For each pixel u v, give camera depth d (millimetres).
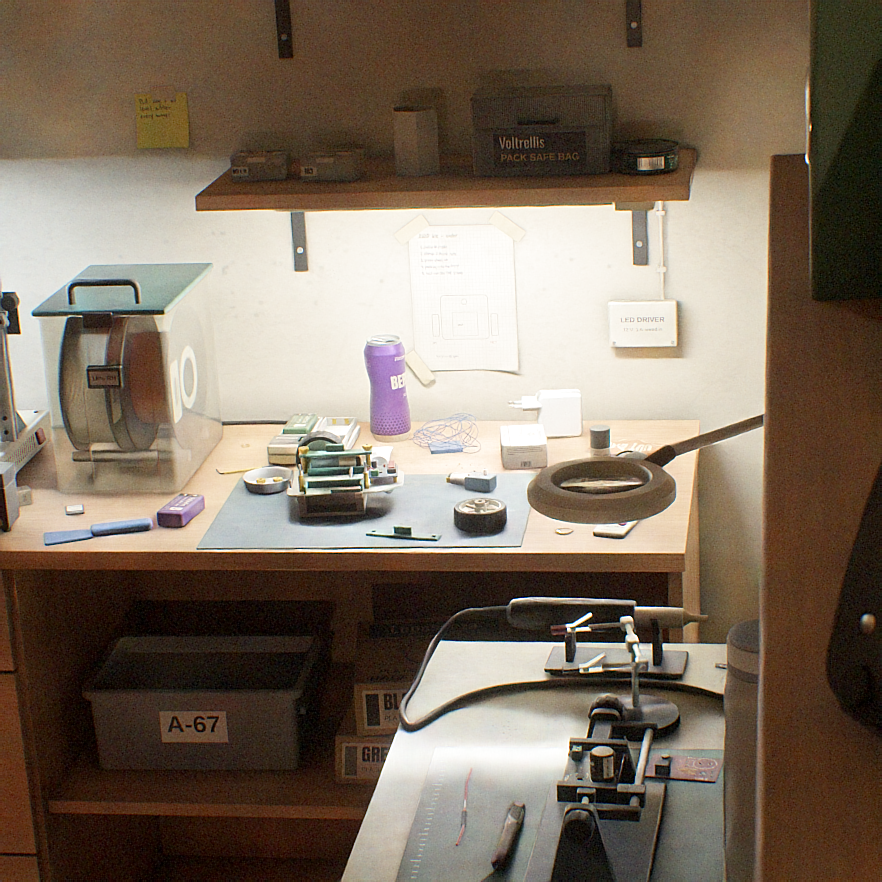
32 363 3216
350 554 2643
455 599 3195
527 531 2676
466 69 2987
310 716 2993
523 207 3035
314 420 3051
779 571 518
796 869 384
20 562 2712
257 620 3253
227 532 2722
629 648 2205
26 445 3009
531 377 3110
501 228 3046
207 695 2879
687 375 3076
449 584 3189
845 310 742
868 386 657
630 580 3146
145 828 3307
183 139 3068
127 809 2857
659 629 2342
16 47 3070
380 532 2681
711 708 2262
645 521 2688
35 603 2826
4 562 2715
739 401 3076
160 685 3090
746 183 2979
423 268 3081
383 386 3011
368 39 2994
